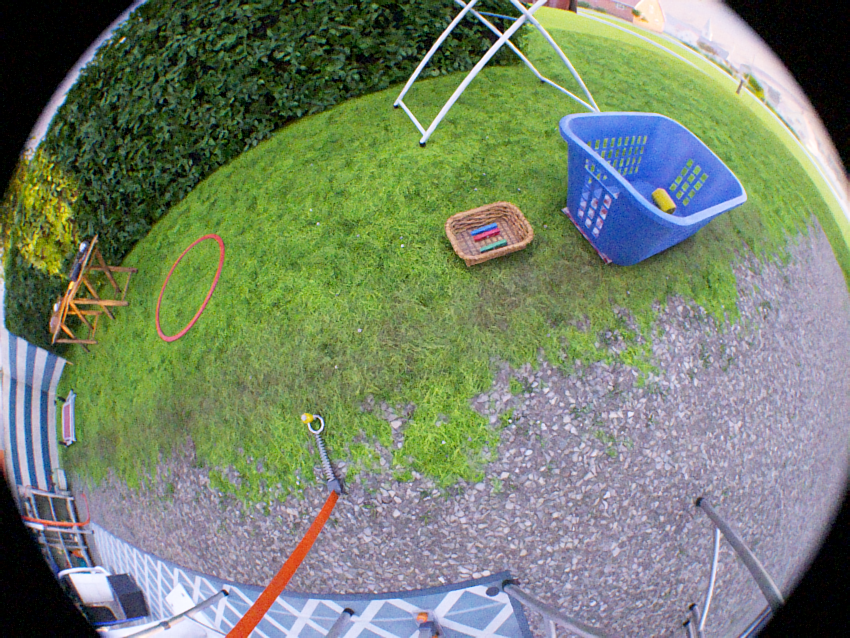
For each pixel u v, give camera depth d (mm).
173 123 729
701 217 330
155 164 876
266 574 477
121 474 646
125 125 491
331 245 765
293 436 599
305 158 979
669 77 1105
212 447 621
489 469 516
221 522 541
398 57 949
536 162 763
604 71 1060
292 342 681
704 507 330
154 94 486
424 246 709
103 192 707
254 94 910
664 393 490
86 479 672
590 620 328
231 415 643
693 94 968
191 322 783
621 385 519
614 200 446
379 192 808
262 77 812
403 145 885
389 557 477
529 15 378
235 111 921
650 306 560
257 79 833
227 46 527
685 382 484
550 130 804
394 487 531
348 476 551
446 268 677
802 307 389
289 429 606
